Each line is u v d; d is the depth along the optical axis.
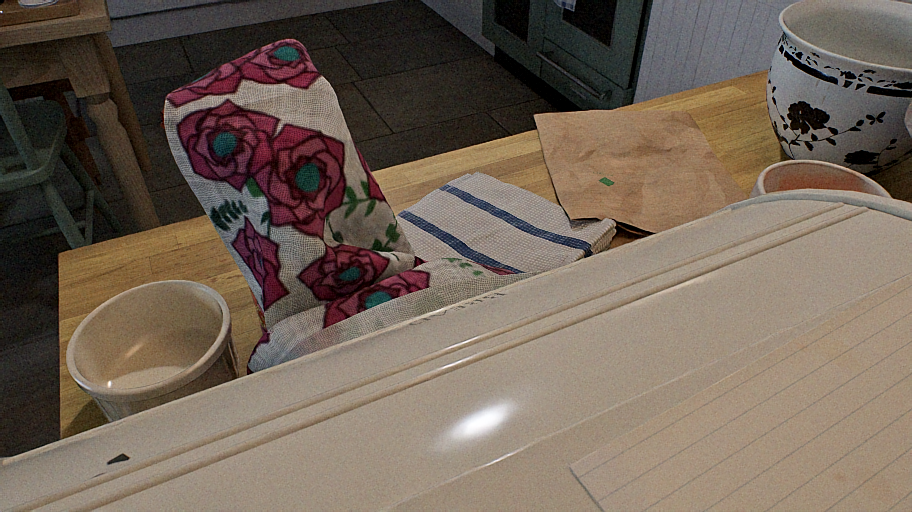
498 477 0.160
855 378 0.182
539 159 0.595
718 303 0.216
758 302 0.214
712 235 0.271
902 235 0.242
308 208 0.316
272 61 0.340
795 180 0.475
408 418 0.183
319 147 0.320
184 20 3.157
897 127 0.496
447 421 0.180
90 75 1.402
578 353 0.200
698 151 0.600
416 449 0.172
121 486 0.174
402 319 0.328
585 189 0.539
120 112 2.086
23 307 1.736
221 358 0.371
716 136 0.625
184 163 0.323
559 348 0.204
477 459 0.168
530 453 0.165
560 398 0.184
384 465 0.168
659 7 1.855
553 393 0.186
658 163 0.583
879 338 0.193
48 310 1.726
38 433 1.430
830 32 0.595
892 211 0.258
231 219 0.341
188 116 0.314
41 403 1.493
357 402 0.191
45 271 1.848
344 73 2.853
